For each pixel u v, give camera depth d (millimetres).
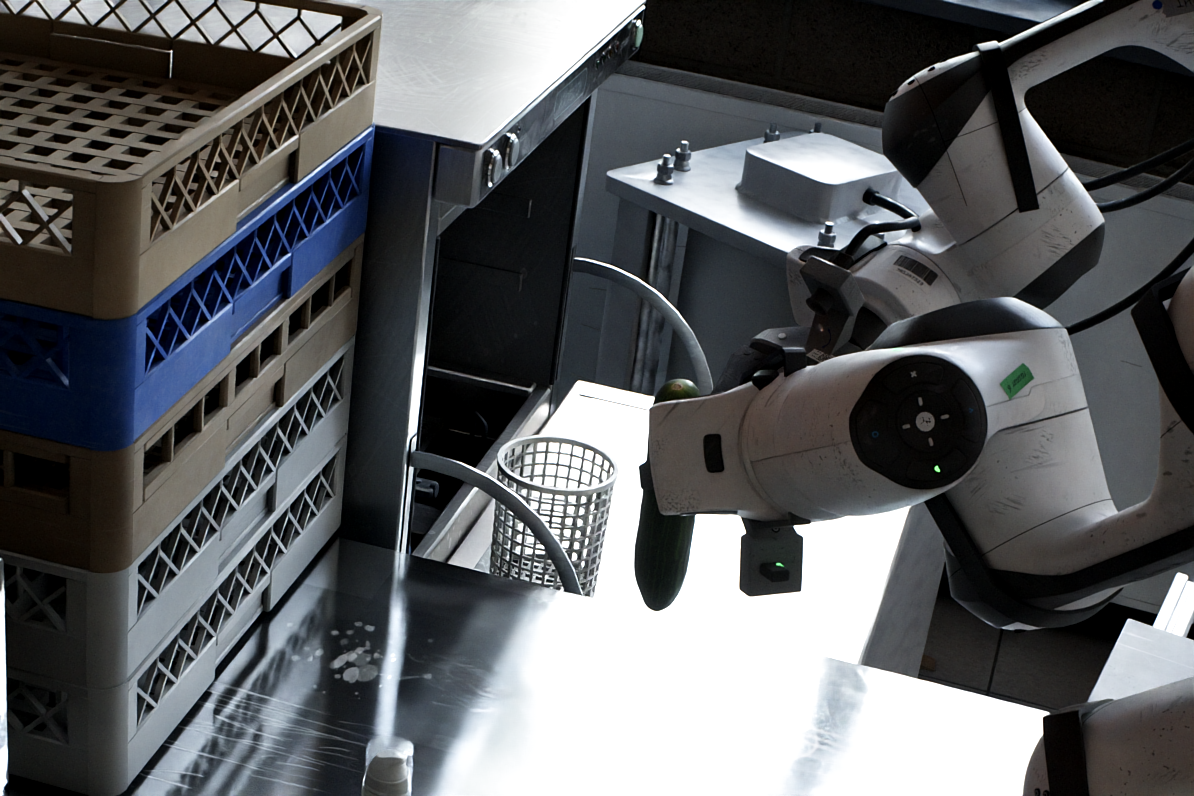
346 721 1786
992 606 1195
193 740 1740
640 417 2494
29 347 1598
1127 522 1100
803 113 3323
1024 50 1450
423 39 2073
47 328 1645
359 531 2067
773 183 2973
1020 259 1478
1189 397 995
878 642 3347
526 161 2401
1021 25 3198
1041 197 1462
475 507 2329
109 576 1547
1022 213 1464
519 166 2407
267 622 1896
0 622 1470
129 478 1513
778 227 2914
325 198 1874
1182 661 1953
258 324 1686
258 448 1764
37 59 1867
